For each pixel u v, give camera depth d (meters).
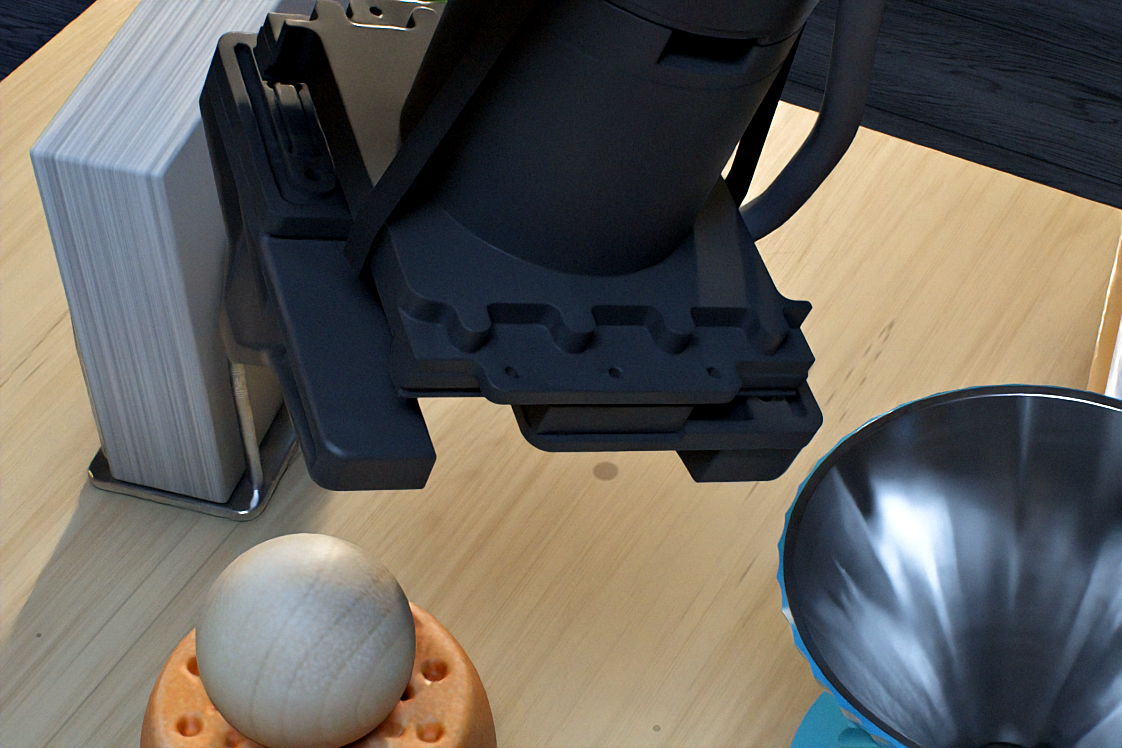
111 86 0.568
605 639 0.598
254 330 0.462
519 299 0.378
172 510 0.636
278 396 0.653
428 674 0.494
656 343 0.391
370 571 0.464
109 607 0.612
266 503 0.635
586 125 0.363
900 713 0.505
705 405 0.406
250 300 0.464
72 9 2.354
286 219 0.397
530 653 0.596
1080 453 0.515
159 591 0.615
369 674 0.455
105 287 0.578
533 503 0.633
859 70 0.367
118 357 0.598
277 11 0.592
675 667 0.591
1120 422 0.509
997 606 0.528
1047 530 0.521
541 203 0.376
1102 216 0.712
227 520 0.633
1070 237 0.705
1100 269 0.694
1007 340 0.674
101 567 0.622
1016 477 0.519
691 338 0.396
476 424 0.656
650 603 0.607
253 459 0.626
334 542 0.468
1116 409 0.509
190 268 0.571
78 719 0.585
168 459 0.623
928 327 0.679
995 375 0.663
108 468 0.643
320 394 0.380
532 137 0.368
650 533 0.624
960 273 0.695
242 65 0.423
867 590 0.507
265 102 0.417
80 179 0.552
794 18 0.357
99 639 0.604
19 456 0.653
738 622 0.601
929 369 0.666
